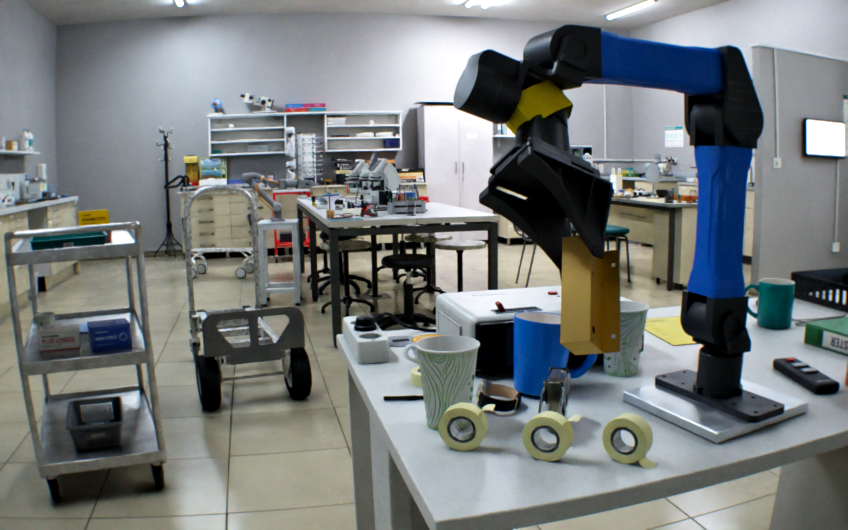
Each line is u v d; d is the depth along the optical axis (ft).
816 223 17.315
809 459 5.067
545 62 2.299
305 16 27.240
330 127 28.147
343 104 28.204
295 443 8.454
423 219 13.087
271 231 26.308
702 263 2.689
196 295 18.518
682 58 2.441
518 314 3.217
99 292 19.038
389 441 2.684
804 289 5.183
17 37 19.940
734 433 2.473
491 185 2.252
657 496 2.194
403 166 29.223
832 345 3.537
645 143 30.705
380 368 3.608
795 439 2.401
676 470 2.250
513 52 29.683
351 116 28.343
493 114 2.265
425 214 13.920
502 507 2.070
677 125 28.023
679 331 4.179
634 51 2.369
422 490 2.205
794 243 17.178
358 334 3.818
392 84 28.585
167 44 25.989
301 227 22.057
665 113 28.836
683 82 2.458
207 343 9.196
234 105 27.087
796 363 3.166
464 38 29.047
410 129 29.063
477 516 2.026
